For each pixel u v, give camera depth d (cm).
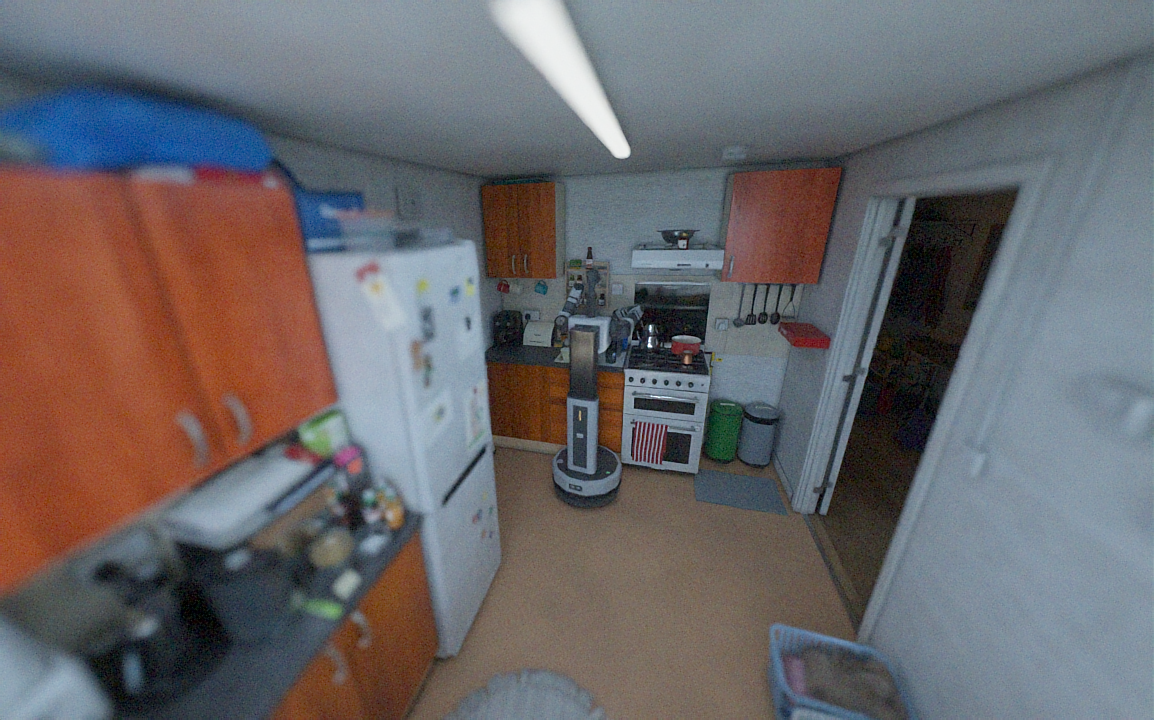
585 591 213.3
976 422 125.2
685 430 279.1
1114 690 84.3
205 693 92.1
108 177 77.6
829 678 146.7
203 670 94.8
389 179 201.5
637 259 268.0
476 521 185.8
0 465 67.3
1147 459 81.8
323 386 132.3
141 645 88.2
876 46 80.5
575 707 162.4
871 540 241.6
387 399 133.8
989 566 116.6
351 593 116.1
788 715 154.1
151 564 111.7
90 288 76.3
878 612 166.5
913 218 410.3
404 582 142.9
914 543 149.1
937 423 140.0
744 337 308.4
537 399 316.7
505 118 130.0
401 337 123.3
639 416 292.3
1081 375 95.6
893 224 205.7
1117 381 88.1
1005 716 108.1
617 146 156.6
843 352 223.8
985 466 120.6
